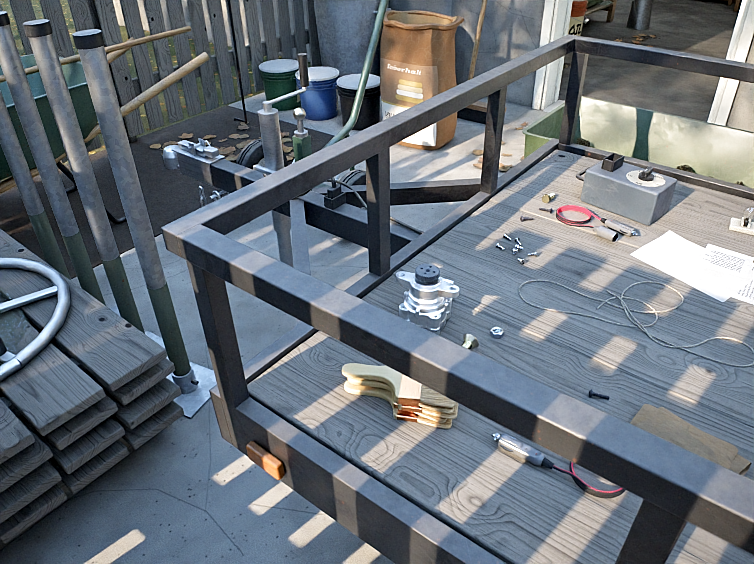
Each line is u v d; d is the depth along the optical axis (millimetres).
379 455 817
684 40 4821
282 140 3076
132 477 1385
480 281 1154
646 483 437
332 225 1502
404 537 738
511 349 996
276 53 3633
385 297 1121
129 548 1235
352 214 1455
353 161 952
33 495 1113
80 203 2553
